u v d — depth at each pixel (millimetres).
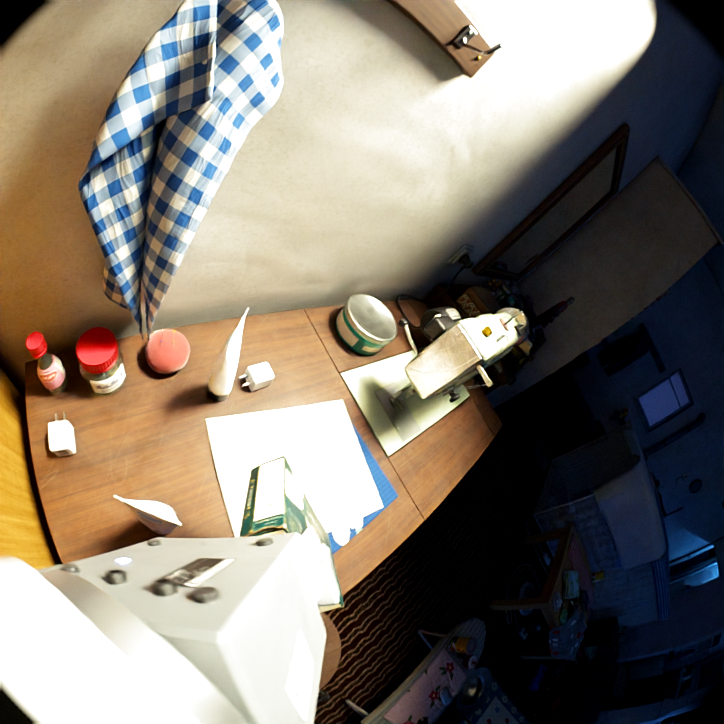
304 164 298
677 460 2368
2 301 147
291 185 319
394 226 516
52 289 204
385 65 204
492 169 469
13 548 98
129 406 301
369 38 165
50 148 93
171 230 196
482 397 798
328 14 126
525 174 530
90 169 104
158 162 152
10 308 163
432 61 210
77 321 269
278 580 60
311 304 623
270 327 507
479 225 677
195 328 418
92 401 270
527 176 542
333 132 272
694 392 2136
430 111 290
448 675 700
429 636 980
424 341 771
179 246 211
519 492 1952
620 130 420
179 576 52
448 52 190
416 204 483
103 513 218
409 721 508
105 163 118
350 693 667
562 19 122
